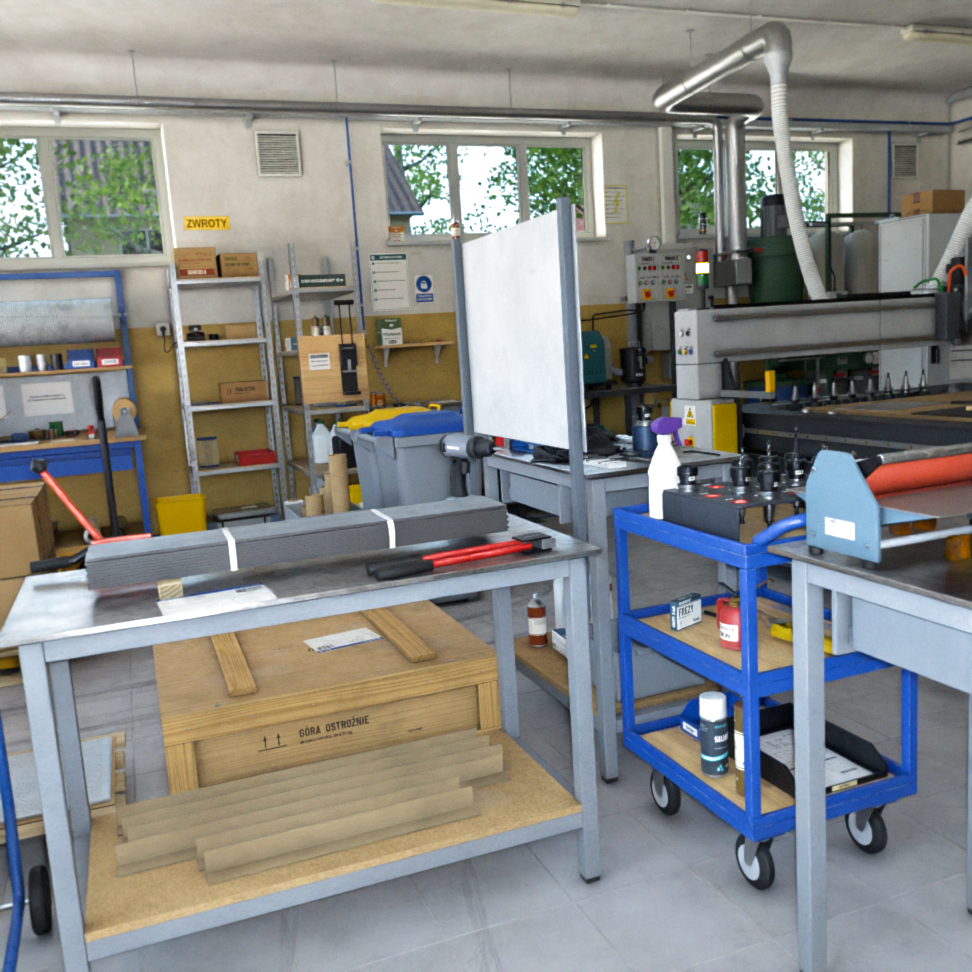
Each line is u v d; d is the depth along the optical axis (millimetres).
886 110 8410
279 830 2085
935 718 2978
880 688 3247
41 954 2066
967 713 3000
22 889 2115
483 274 3031
